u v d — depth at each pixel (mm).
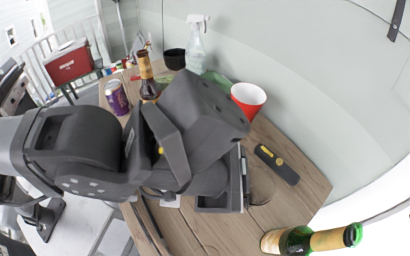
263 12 339
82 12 2599
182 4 668
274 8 306
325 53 258
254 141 428
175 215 286
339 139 296
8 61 493
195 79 108
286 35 325
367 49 163
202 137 93
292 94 389
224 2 435
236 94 436
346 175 295
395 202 136
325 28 225
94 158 78
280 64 388
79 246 237
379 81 166
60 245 214
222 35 541
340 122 284
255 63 464
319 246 107
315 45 271
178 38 879
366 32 149
